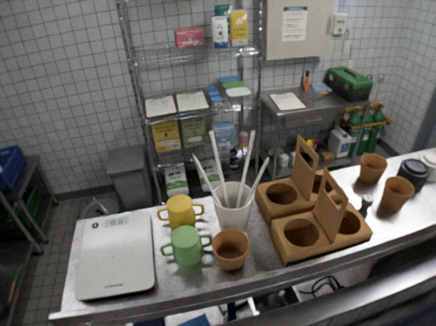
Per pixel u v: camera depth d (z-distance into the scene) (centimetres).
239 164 290.0
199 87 231.7
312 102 221.0
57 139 228.6
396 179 68.2
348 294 62.2
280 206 63.5
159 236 64.7
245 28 175.1
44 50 185.6
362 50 242.7
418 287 66.2
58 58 191.5
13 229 213.1
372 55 247.9
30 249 195.5
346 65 248.7
